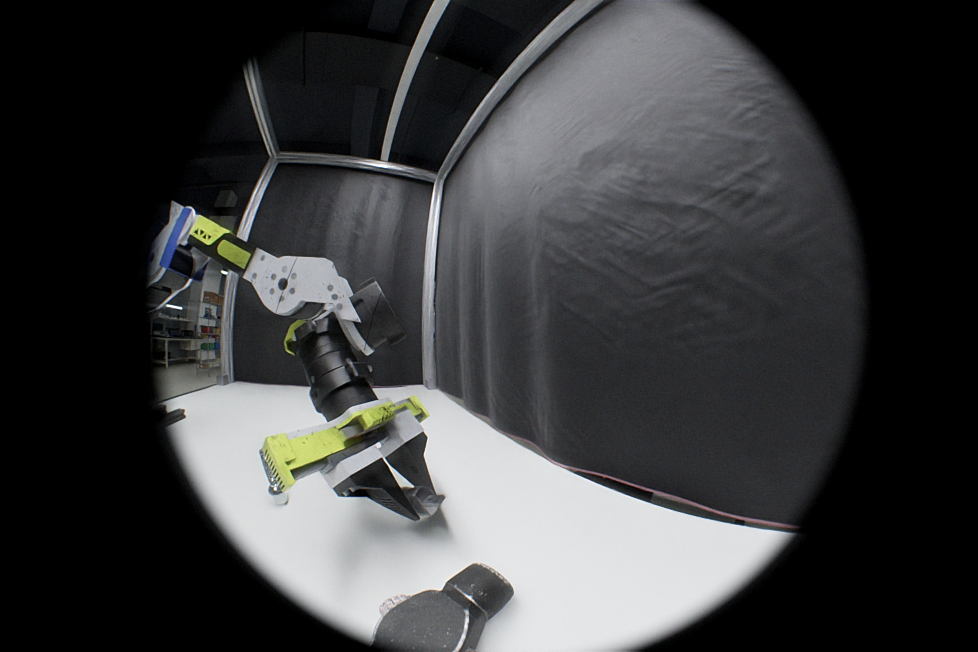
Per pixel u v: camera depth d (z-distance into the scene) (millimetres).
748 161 89
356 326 166
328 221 642
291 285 131
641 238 210
